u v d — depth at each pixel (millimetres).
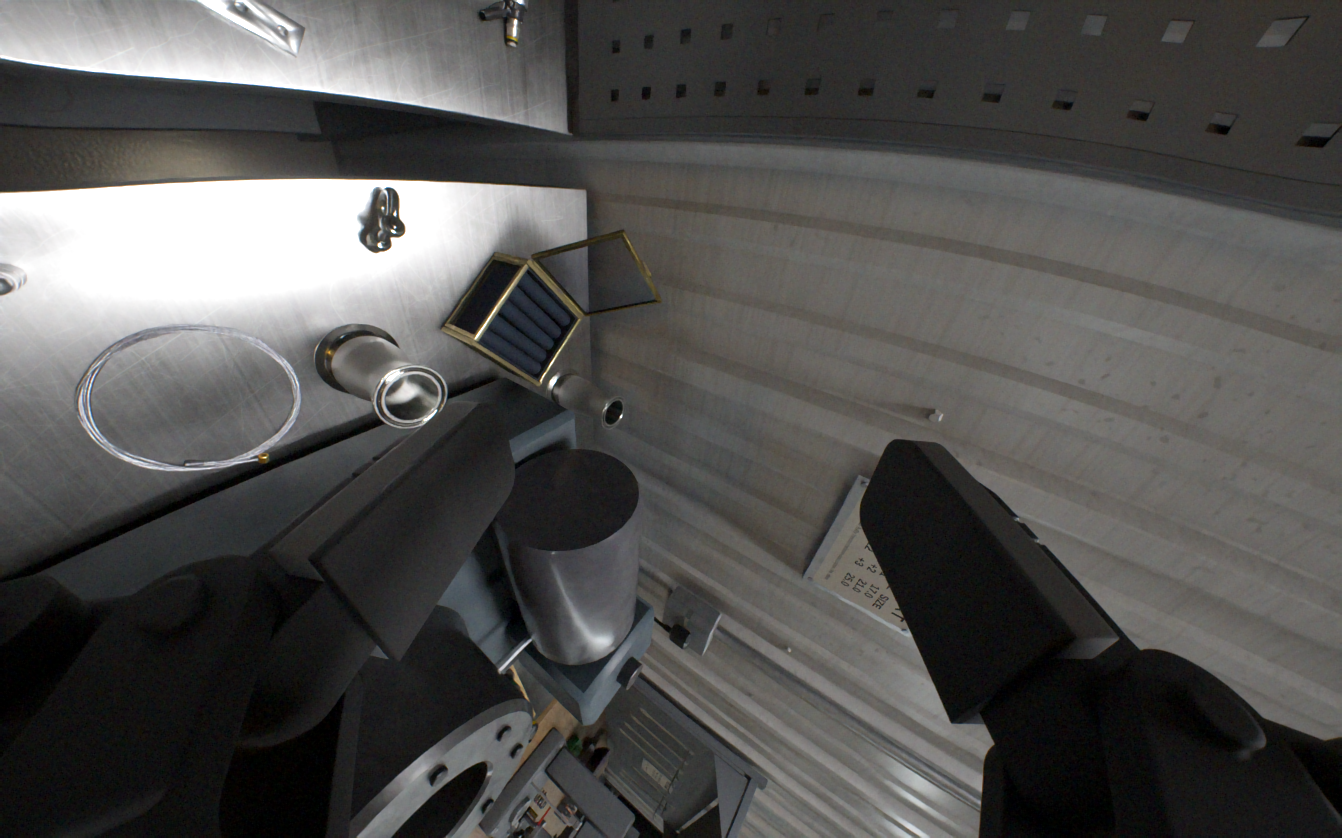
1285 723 244
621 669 396
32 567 166
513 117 310
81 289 154
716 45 252
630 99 308
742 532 546
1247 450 209
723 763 881
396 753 183
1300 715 236
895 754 520
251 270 212
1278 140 127
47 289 144
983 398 301
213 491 234
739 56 248
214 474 232
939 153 224
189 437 214
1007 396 288
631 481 306
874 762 626
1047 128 178
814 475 434
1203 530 242
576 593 269
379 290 280
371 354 250
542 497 282
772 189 331
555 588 261
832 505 445
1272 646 235
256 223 205
